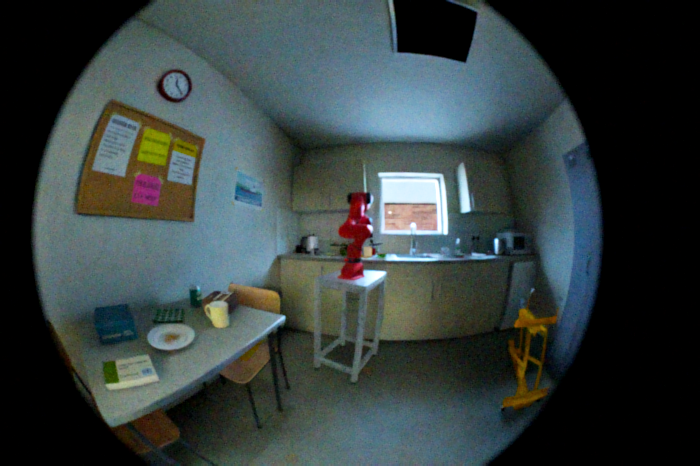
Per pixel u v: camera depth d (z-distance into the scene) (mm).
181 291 840
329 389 996
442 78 838
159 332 426
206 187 1039
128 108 362
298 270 1920
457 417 424
